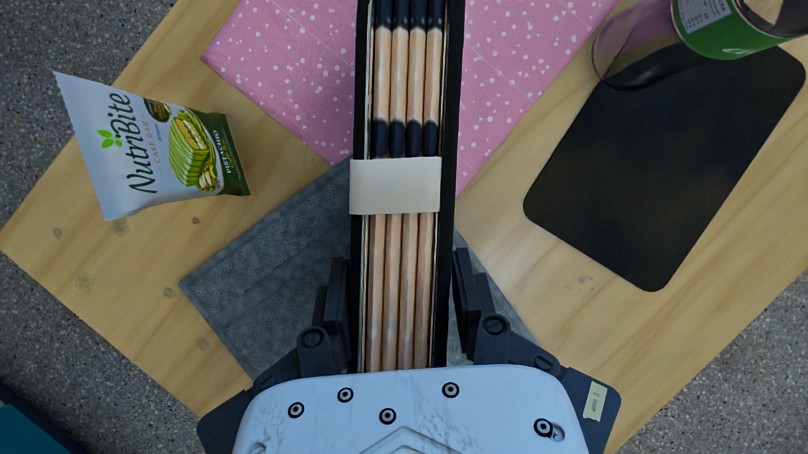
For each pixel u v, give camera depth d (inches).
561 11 14.99
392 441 4.64
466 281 7.13
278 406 5.09
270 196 15.95
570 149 15.45
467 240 16.04
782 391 54.43
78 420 56.49
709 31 9.34
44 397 56.17
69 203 16.11
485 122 15.47
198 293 16.28
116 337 16.73
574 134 15.38
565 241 15.86
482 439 4.60
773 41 8.67
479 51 15.19
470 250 15.91
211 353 16.74
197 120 12.64
